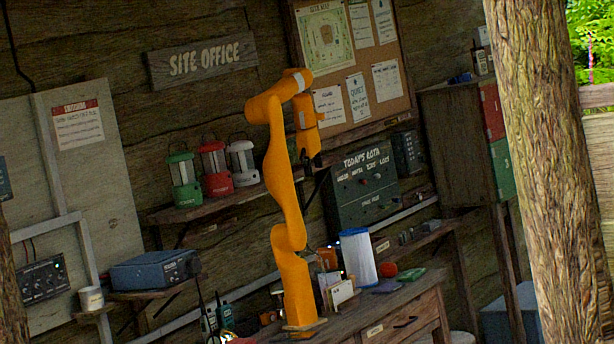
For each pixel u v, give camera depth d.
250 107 4.200
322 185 5.064
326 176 5.045
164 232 4.326
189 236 4.371
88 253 3.935
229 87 4.691
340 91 5.203
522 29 1.992
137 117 4.274
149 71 4.299
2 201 3.642
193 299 4.408
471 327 5.806
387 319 4.427
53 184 3.847
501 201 5.609
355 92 5.293
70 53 4.059
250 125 4.776
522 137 2.025
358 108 5.300
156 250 4.281
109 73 4.184
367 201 5.224
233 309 4.589
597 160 2.038
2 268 2.708
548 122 2.006
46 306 3.805
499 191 5.595
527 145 2.022
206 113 4.562
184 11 4.517
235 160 4.670
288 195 4.217
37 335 3.834
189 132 4.492
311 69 5.051
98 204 4.020
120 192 4.105
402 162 5.519
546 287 2.054
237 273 4.618
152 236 4.276
